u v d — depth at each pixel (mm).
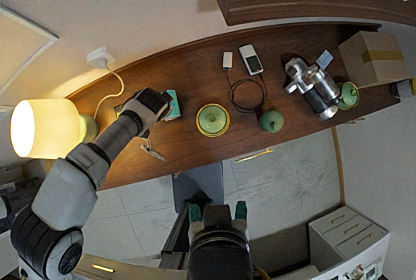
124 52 514
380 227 896
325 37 615
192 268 127
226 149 653
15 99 401
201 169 1318
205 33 561
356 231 1025
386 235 785
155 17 397
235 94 642
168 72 646
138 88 653
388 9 138
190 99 648
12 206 972
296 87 594
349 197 1374
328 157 1526
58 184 157
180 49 603
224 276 119
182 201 1334
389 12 140
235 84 641
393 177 788
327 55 619
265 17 173
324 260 1159
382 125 843
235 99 643
